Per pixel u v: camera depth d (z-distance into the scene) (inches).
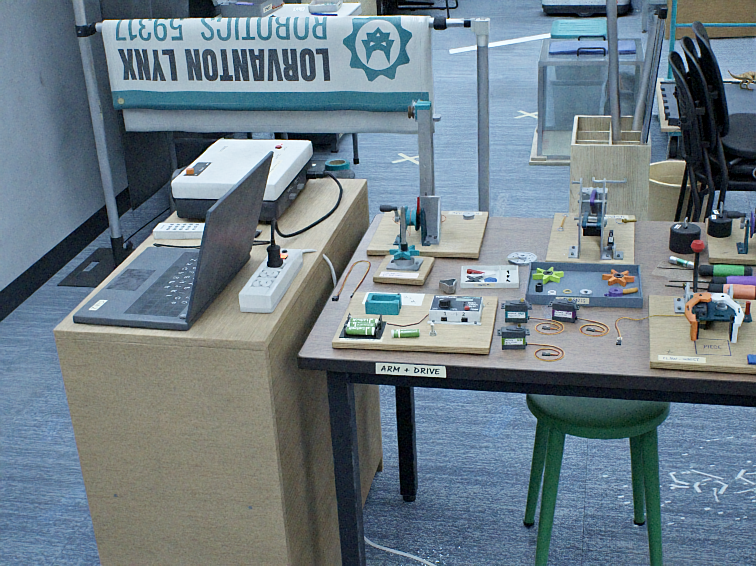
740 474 105.14
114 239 157.32
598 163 133.14
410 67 137.16
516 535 98.39
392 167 197.25
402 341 70.96
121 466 75.12
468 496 104.22
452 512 102.03
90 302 73.34
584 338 71.38
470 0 350.47
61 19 158.33
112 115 176.20
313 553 82.65
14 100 146.64
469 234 87.44
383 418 118.06
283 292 74.12
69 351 71.74
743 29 279.53
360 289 80.25
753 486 103.29
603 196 79.92
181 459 73.74
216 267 71.67
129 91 146.79
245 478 73.31
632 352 69.30
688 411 116.18
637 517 98.36
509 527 99.51
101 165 152.74
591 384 67.44
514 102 233.87
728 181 130.04
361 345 71.16
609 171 133.29
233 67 141.89
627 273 79.49
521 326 70.15
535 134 209.19
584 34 206.06
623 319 73.62
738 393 65.64
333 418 74.47
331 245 84.30
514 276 80.72
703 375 66.17
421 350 70.51
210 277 71.02
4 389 128.23
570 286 78.61
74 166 164.21
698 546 95.62
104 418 73.59
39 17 152.14
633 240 84.60
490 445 112.13
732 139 131.78
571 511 101.23
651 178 160.81
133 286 75.41
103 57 172.14
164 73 144.00
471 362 69.17
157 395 71.81
